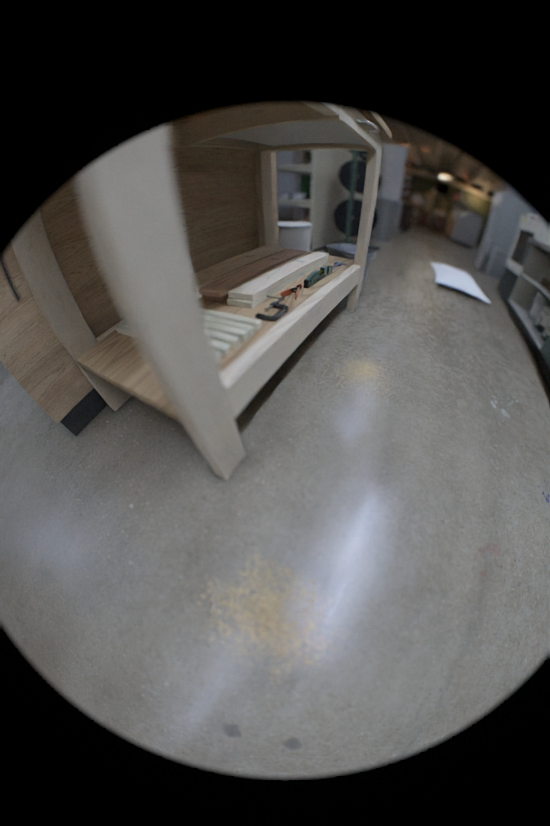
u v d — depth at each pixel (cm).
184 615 37.9
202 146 39.5
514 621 31.3
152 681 28.7
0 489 49.9
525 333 109.9
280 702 28.4
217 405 39.4
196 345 28.9
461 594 38.1
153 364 26.3
